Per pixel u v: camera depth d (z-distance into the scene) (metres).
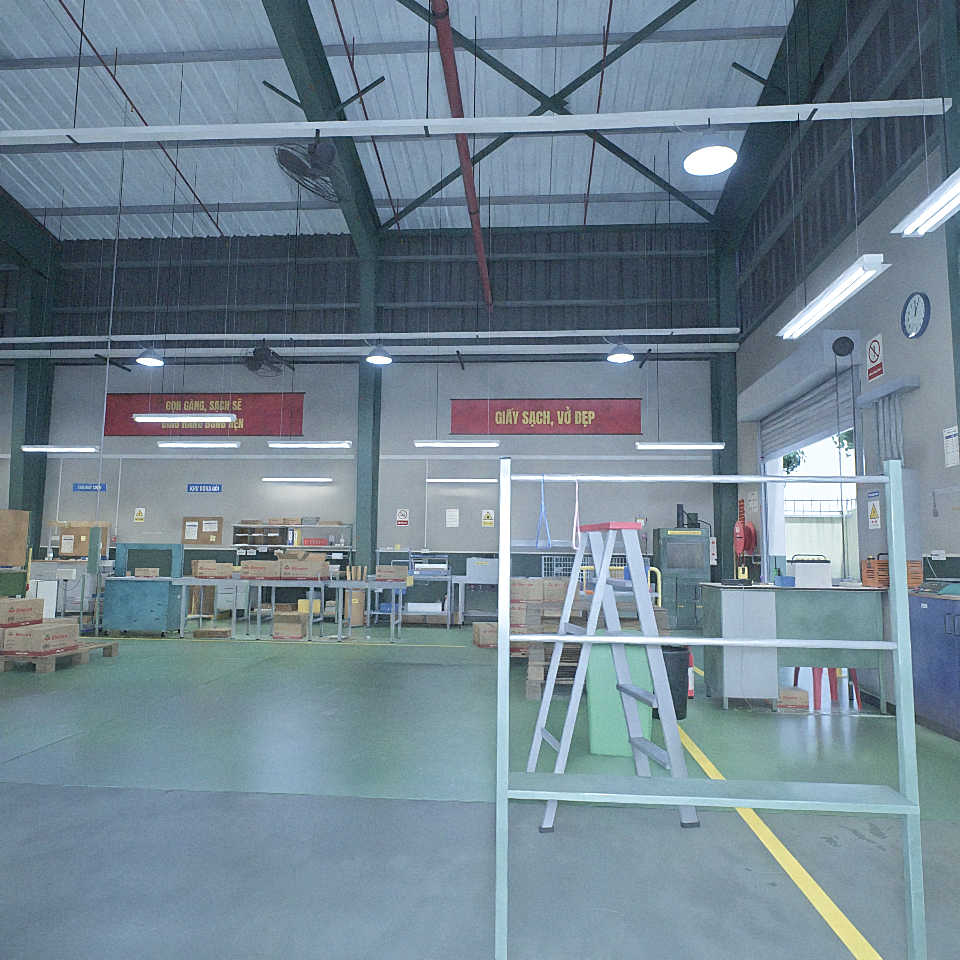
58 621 7.063
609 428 11.672
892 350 6.237
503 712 1.786
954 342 5.158
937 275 5.551
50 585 10.109
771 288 9.687
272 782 3.348
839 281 3.974
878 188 6.705
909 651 1.729
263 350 9.837
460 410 11.897
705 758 3.841
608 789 1.721
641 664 3.864
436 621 11.187
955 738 4.301
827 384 7.469
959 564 5.247
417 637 9.250
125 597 8.959
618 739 3.870
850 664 5.044
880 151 6.670
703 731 4.441
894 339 6.204
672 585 10.707
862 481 1.789
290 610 11.119
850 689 5.494
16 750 3.823
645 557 11.411
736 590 5.119
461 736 4.241
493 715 4.808
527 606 5.539
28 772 3.449
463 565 11.620
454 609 11.553
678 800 1.675
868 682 5.332
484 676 6.347
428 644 8.546
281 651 7.776
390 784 3.341
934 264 5.593
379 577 8.869
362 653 7.703
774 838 2.755
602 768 3.638
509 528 1.836
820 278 7.802
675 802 1.675
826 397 7.495
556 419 11.756
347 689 5.657
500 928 1.730
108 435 12.317
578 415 11.735
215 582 8.892
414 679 6.148
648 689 3.849
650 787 1.740
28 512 9.498
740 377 10.770
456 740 4.148
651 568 9.146
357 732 4.303
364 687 5.751
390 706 5.048
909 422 5.951
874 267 3.744
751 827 2.864
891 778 3.534
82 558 11.709
